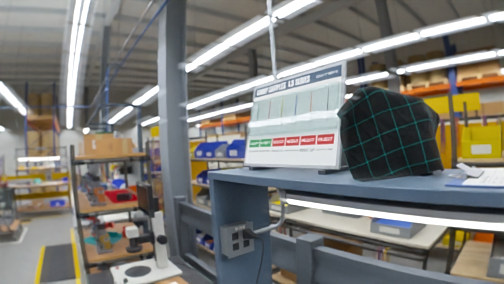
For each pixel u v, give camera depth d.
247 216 1.019
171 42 2.897
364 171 0.563
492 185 0.319
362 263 0.994
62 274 2.731
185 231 2.496
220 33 10.153
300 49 12.666
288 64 14.534
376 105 0.554
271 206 2.444
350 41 11.561
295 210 2.327
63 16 7.096
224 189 0.963
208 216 2.017
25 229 4.396
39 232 4.310
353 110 0.560
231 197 0.979
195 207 2.237
